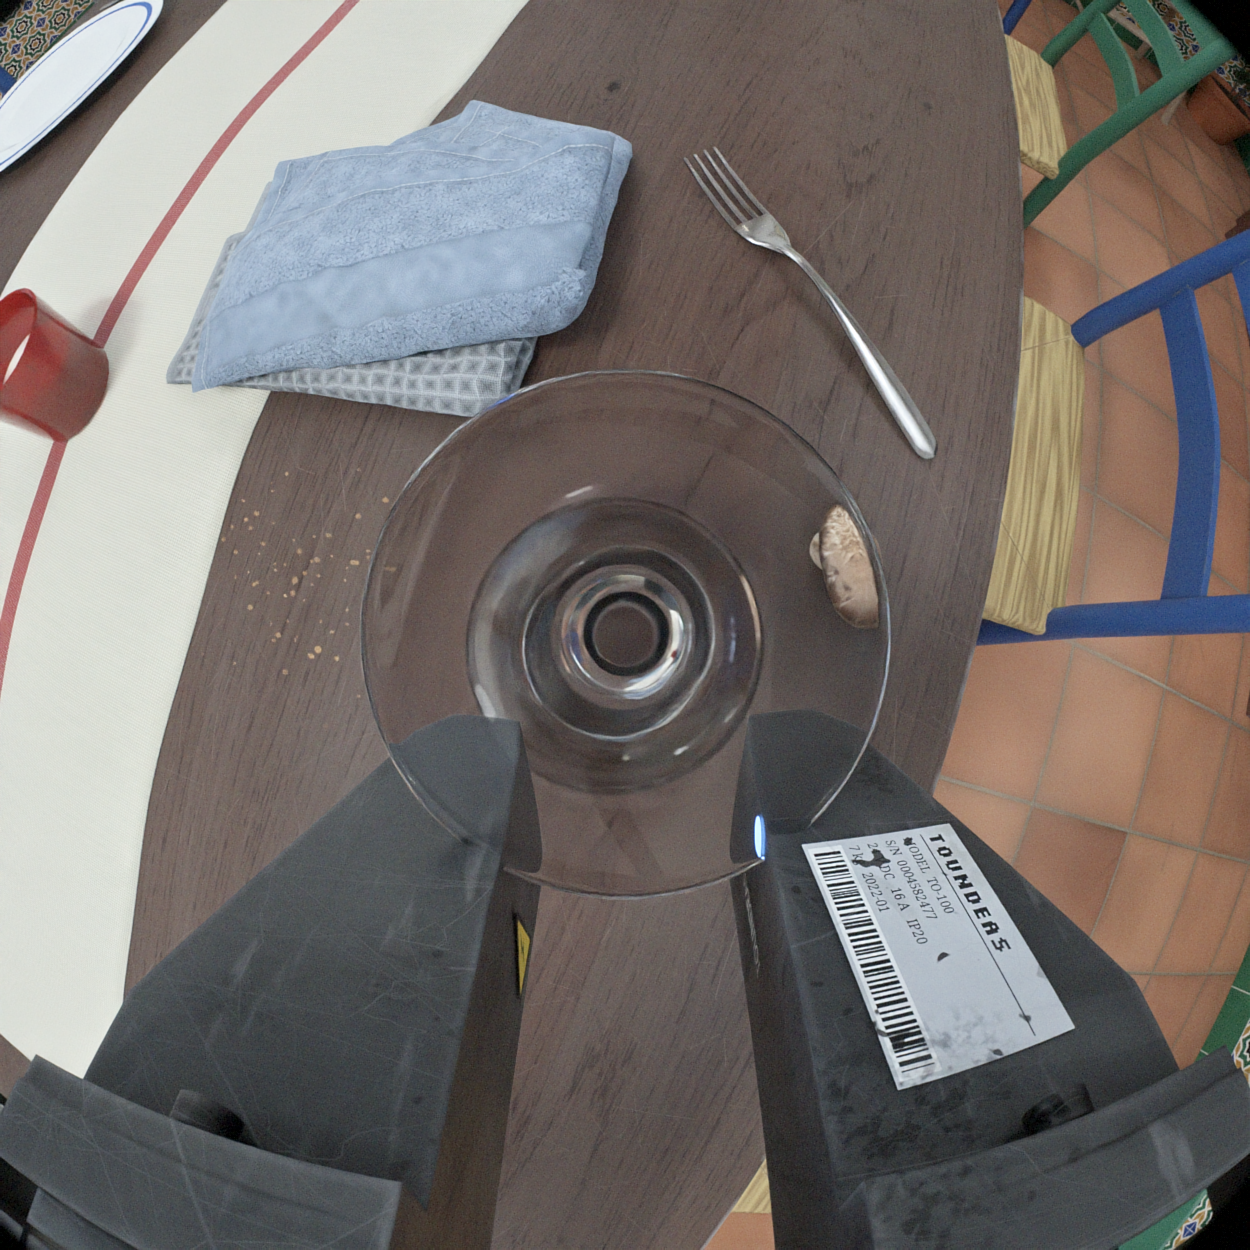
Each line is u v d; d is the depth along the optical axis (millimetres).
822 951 55
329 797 281
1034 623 599
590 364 295
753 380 296
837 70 314
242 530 288
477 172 252
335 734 283
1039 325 620
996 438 298
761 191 304
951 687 289
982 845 66
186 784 280
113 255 297
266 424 291
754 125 308
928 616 291
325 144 302
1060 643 1052
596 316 297
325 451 291
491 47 309
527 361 287
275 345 257
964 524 294
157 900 275
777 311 299
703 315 298
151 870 276
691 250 301
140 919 274
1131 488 1077
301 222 254
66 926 271
